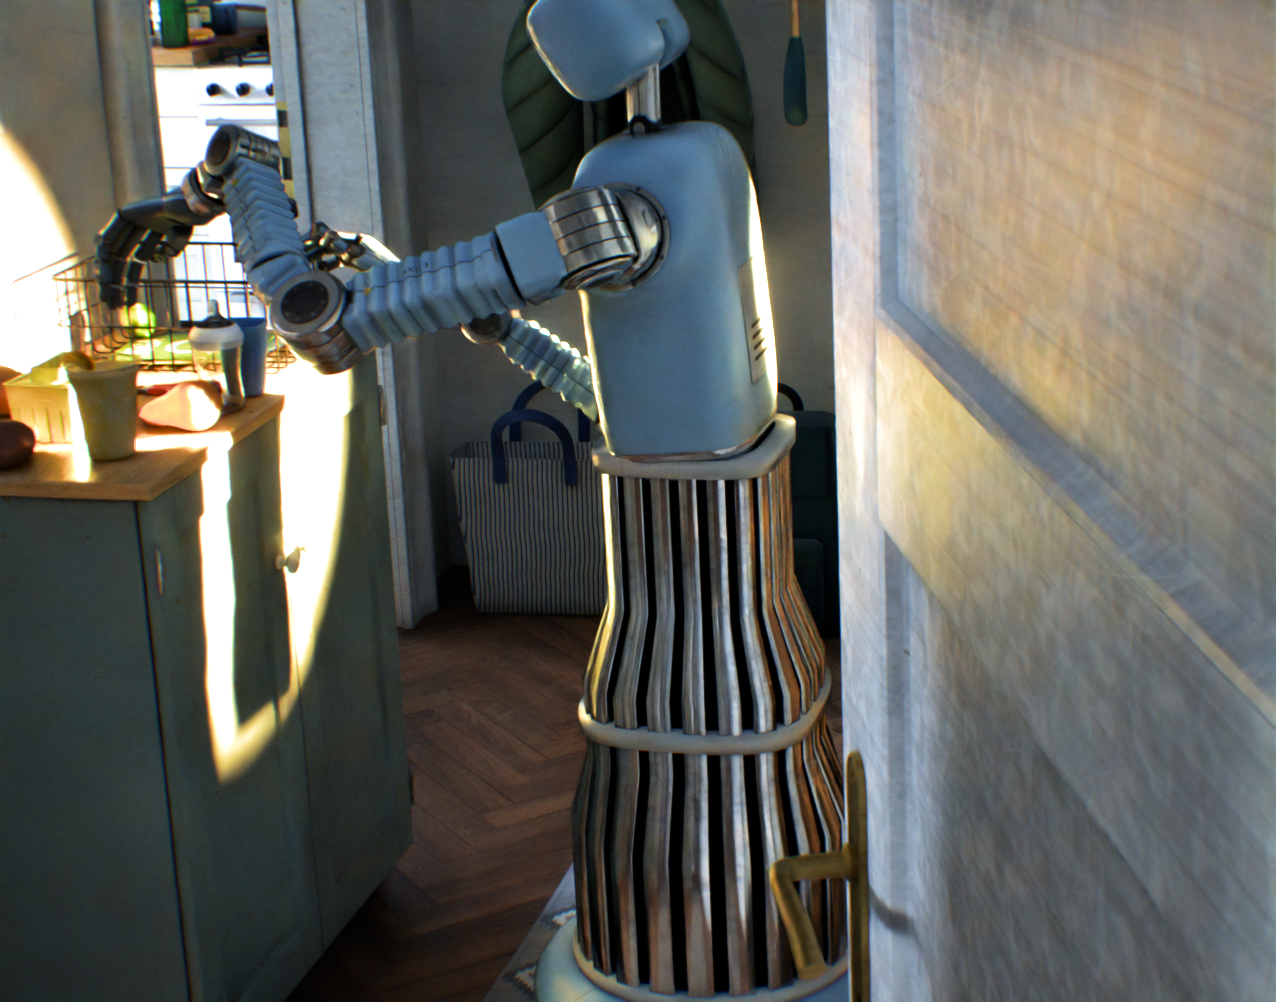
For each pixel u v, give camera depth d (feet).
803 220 16.180
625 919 9.958
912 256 4.492
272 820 11.206
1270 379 2.761
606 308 9.346
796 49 15.412
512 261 8.947
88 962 10.598
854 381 4.878
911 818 4.887
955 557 4.141
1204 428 2.993
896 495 4.571
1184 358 3.046
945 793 4.572
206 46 23.827
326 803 11.746
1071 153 3.453
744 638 9.662
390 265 9.120
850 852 5.171
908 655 4.788
